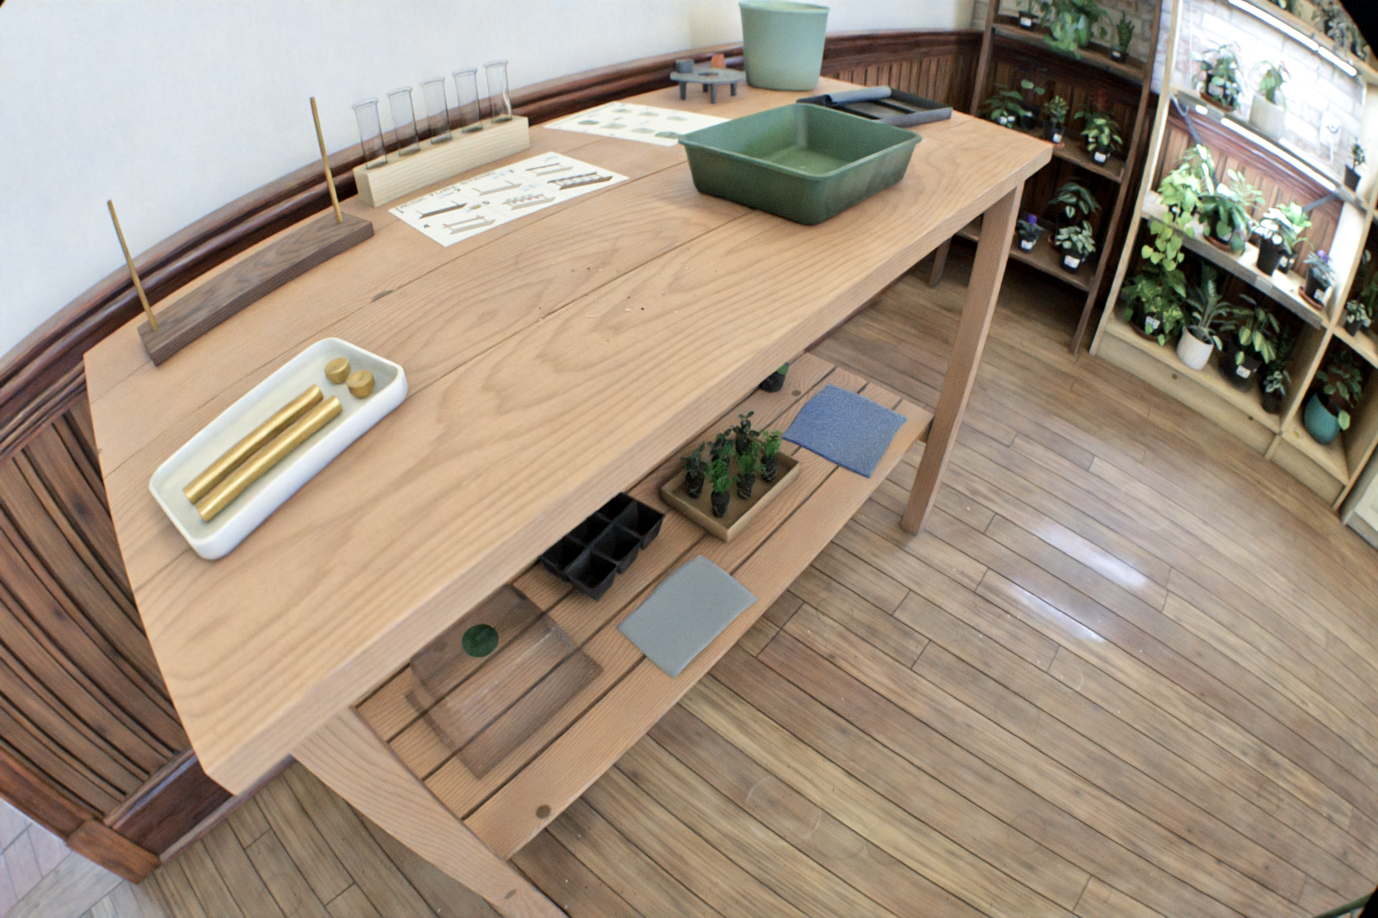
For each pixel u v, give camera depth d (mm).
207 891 838
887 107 889
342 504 336
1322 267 1162
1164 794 939
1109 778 990
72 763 658
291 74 596
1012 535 1430
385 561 309
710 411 412
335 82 647
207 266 624
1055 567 1358
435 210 616
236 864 893
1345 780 796
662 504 1119
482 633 796
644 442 372
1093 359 1938
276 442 350
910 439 1221
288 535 320
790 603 1330
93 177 459
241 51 528
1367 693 933
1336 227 1208
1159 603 1259
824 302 466
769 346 430
